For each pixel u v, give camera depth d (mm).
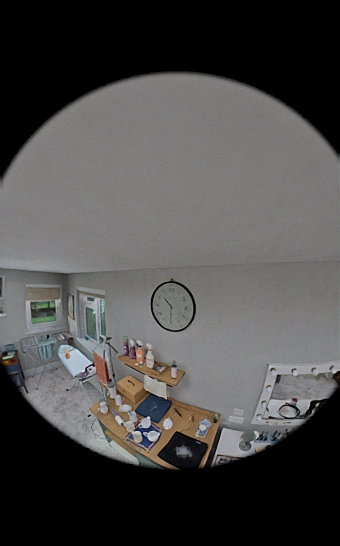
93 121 57
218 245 433
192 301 1000
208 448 475
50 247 400
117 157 101
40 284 1973
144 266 1090
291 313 685
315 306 606
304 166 85
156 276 1231
